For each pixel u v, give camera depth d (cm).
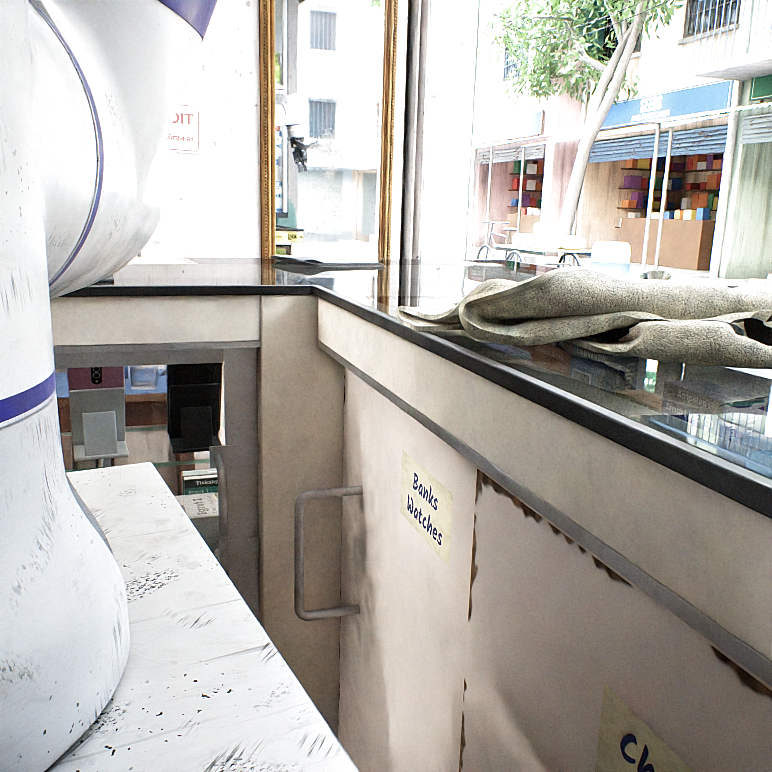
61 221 28.7
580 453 34.4
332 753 24.5
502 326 49.4
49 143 25.8
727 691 27.7
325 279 87.3
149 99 36.6
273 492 84.5
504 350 45.6
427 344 50.0
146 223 44.2
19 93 22.9
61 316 73.5
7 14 22.0
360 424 78.9
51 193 26.6
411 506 64.8
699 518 27.3
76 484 47.0
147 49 35.1
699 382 38.3
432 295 74.0
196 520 105.1
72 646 24.2
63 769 23.4
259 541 87.3
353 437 81.6
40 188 25.3
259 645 30.4
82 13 32.3
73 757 24.0
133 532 40.4
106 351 75.7
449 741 59.4
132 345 76.4
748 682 26.6
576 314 46.8
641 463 30.3
